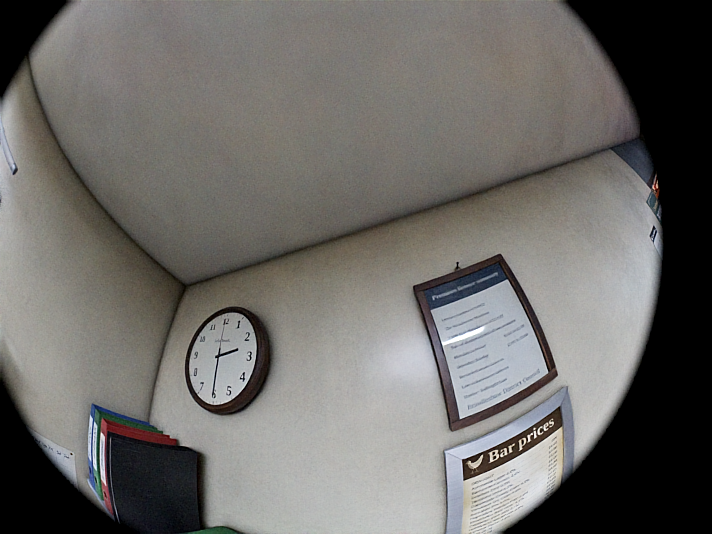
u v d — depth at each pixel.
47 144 0.202
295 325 0.460
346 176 0.470
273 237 0.599
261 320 0.508
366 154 0.430
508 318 0.257
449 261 0.406
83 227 0.380
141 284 0.573
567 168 0.343
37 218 0.198
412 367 0.298
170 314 0.657
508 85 0.260
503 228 0.383
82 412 0.151
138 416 0.326
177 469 0.173
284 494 0.177
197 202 0.499
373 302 0.424
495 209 0.428
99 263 0.423
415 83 0.311
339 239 0.603
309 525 0.111
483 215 0.436
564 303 0.195
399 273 0.445
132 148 0.361
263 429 0.299
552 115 0.263
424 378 0.275
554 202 0.326
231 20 0.211
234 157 0.423
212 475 0.217
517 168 0.419
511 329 0.241
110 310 0.418
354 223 0.571
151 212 0.508
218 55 0.261
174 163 0.413
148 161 0.396
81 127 0.263
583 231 0.225
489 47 0.208
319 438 0.260
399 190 0.497
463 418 0.187
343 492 0.165
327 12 0.217
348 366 0.348
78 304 0.309
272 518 0.128
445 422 0.203
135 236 0.572
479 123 0.350
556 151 0.340
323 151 0.425
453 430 0.180
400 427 0.230
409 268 0.442
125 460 0.097
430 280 0.383
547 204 0.339
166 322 0.625
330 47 0.270
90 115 0.254
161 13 0.151
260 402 0.347
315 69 0.302
